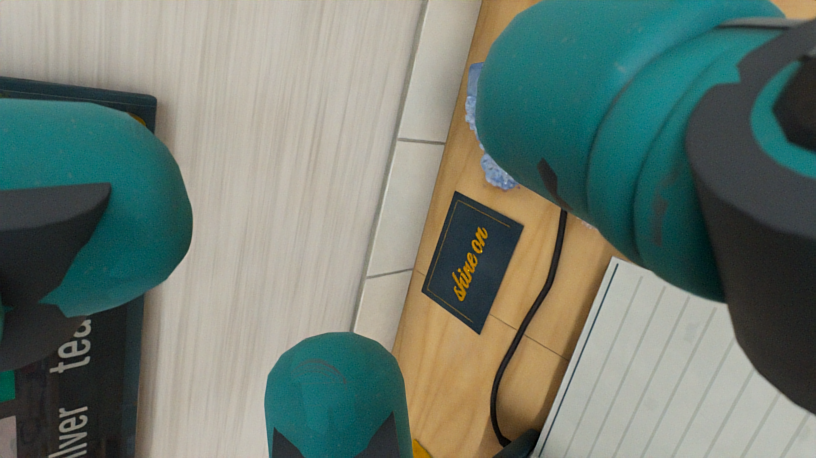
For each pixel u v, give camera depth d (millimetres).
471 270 488
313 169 404
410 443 87
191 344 385
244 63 327
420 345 549
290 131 374
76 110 53
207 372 408
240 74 328
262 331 434
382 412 79
